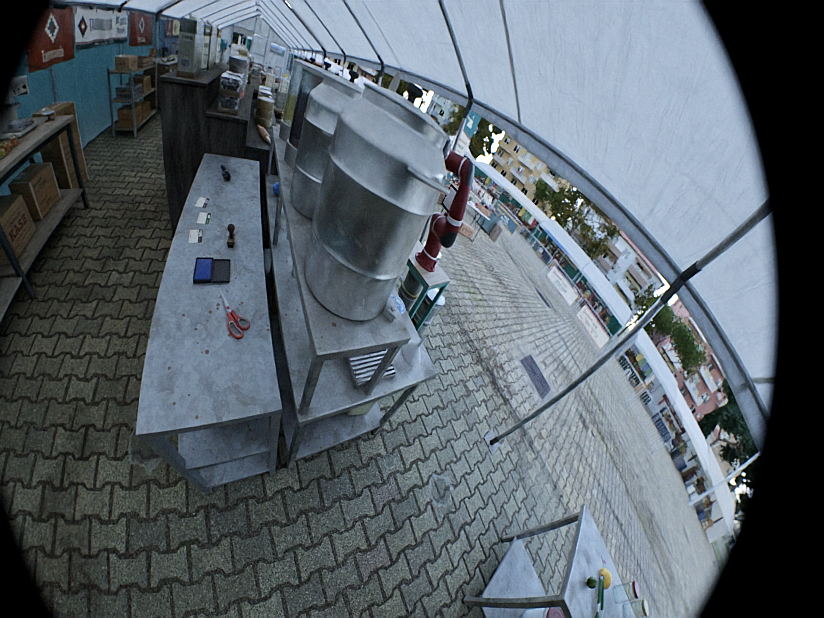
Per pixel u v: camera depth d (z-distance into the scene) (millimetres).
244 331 673
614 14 340
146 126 2541
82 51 1037
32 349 560
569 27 532
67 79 953
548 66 782
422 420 1835
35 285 694
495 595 965
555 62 724
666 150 449
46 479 391
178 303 598
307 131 645
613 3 318
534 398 2874
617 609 518
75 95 1159
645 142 530
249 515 937
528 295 6208
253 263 861
